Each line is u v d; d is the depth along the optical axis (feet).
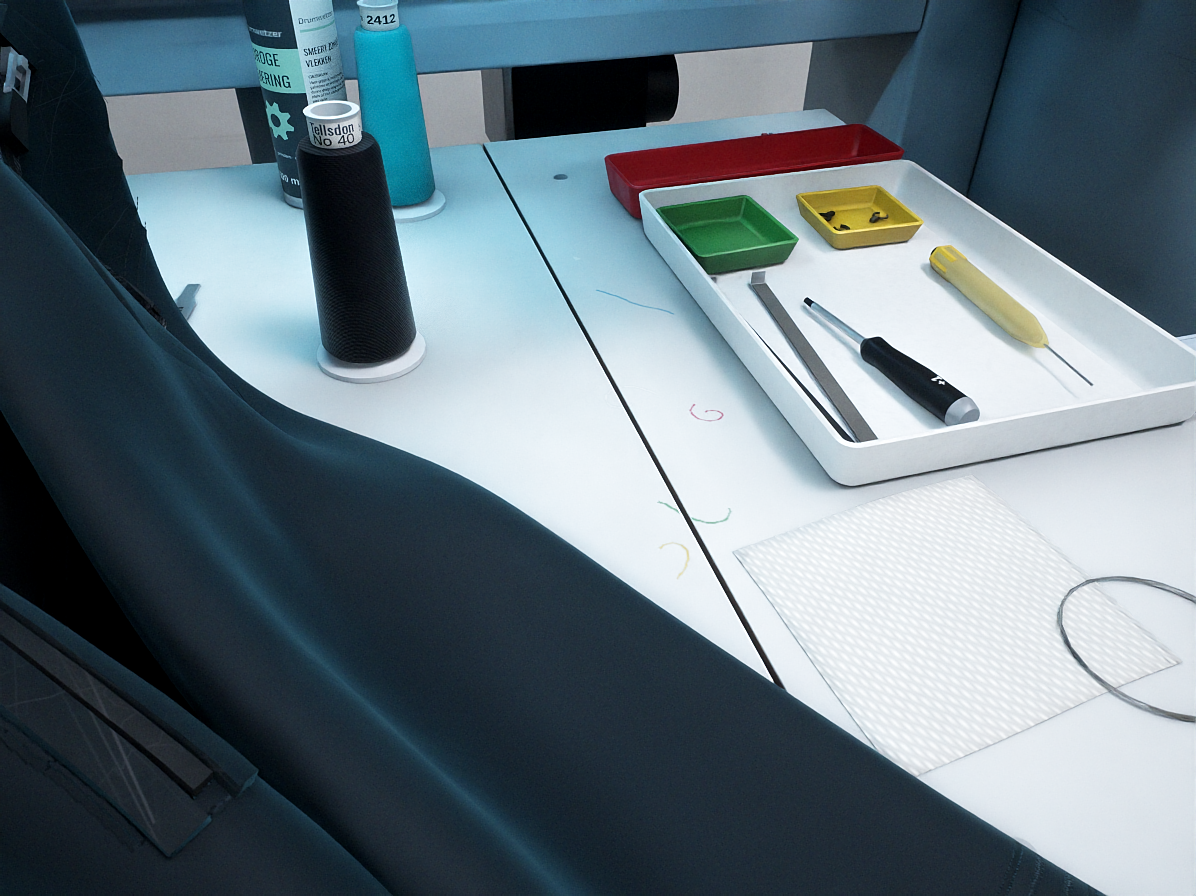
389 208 1.434
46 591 0.904
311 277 1.815
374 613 1.004
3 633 0.609
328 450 1.195
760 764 0.941
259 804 0.641
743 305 1.720
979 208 1.856
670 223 1.861
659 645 1.035
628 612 1.069
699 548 1.239
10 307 0.821
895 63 2.683
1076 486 1.341
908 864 0.861
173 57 2.092
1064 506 1.307
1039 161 2.622
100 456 0.787
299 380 1.539
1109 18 2.329
